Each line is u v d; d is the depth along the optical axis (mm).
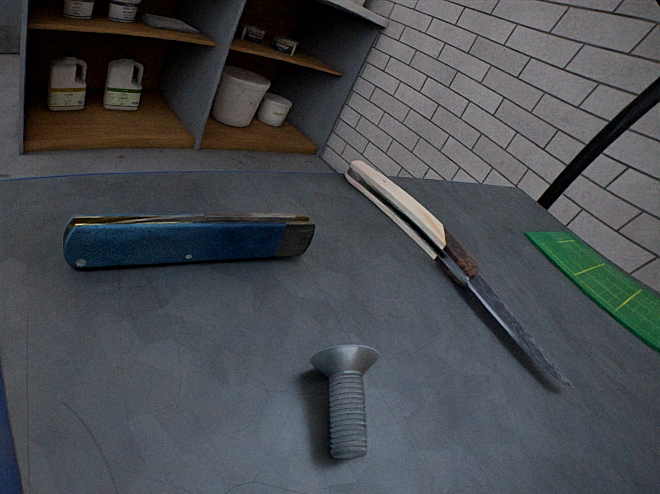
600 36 832
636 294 335
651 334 256
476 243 262
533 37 964
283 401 112
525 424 132
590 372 180
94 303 117
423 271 200
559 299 247
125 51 1620
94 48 1529
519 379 154
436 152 1383
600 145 462
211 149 1627
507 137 1110
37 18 1008
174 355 113
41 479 71
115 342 109
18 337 98
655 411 171
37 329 102
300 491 90
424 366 142
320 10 1750
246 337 128
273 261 164
